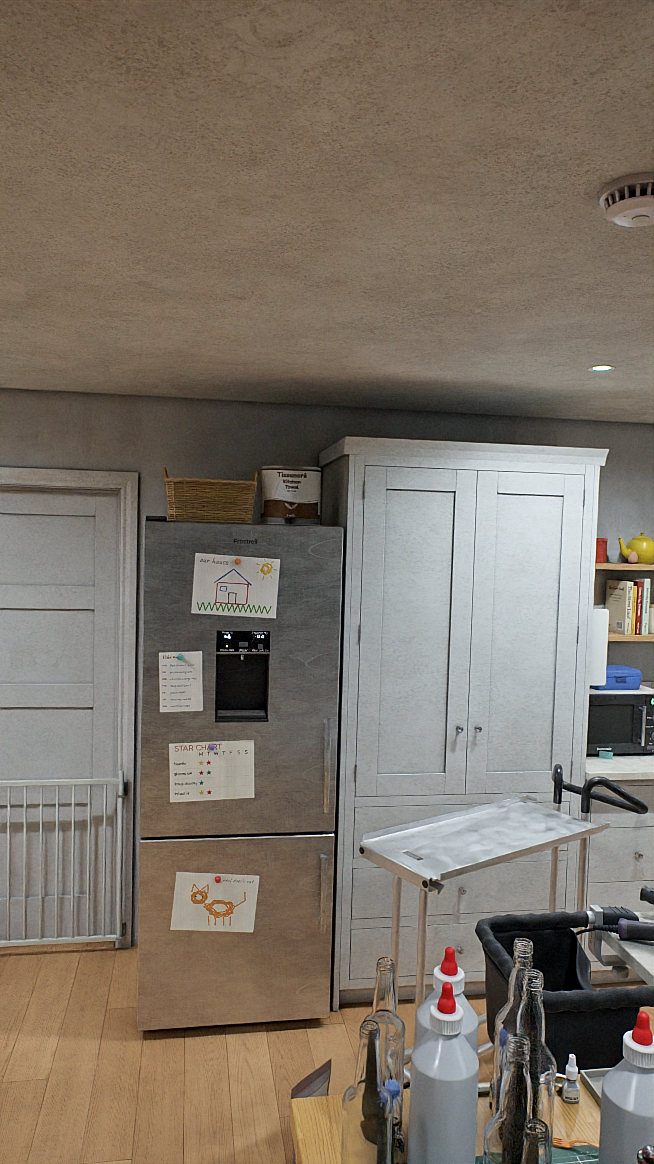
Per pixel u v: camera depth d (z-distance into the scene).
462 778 3.152
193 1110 2.567
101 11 0.919
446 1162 1.097
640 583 3.663
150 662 2.830
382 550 3.045
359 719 3.071
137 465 3.466
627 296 1.905
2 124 1.180
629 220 1.352
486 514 3.103
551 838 2.515
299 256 1.697
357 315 2.129
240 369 2.854
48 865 3.598
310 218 1.495
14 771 3.550
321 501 3.604
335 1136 1.222
